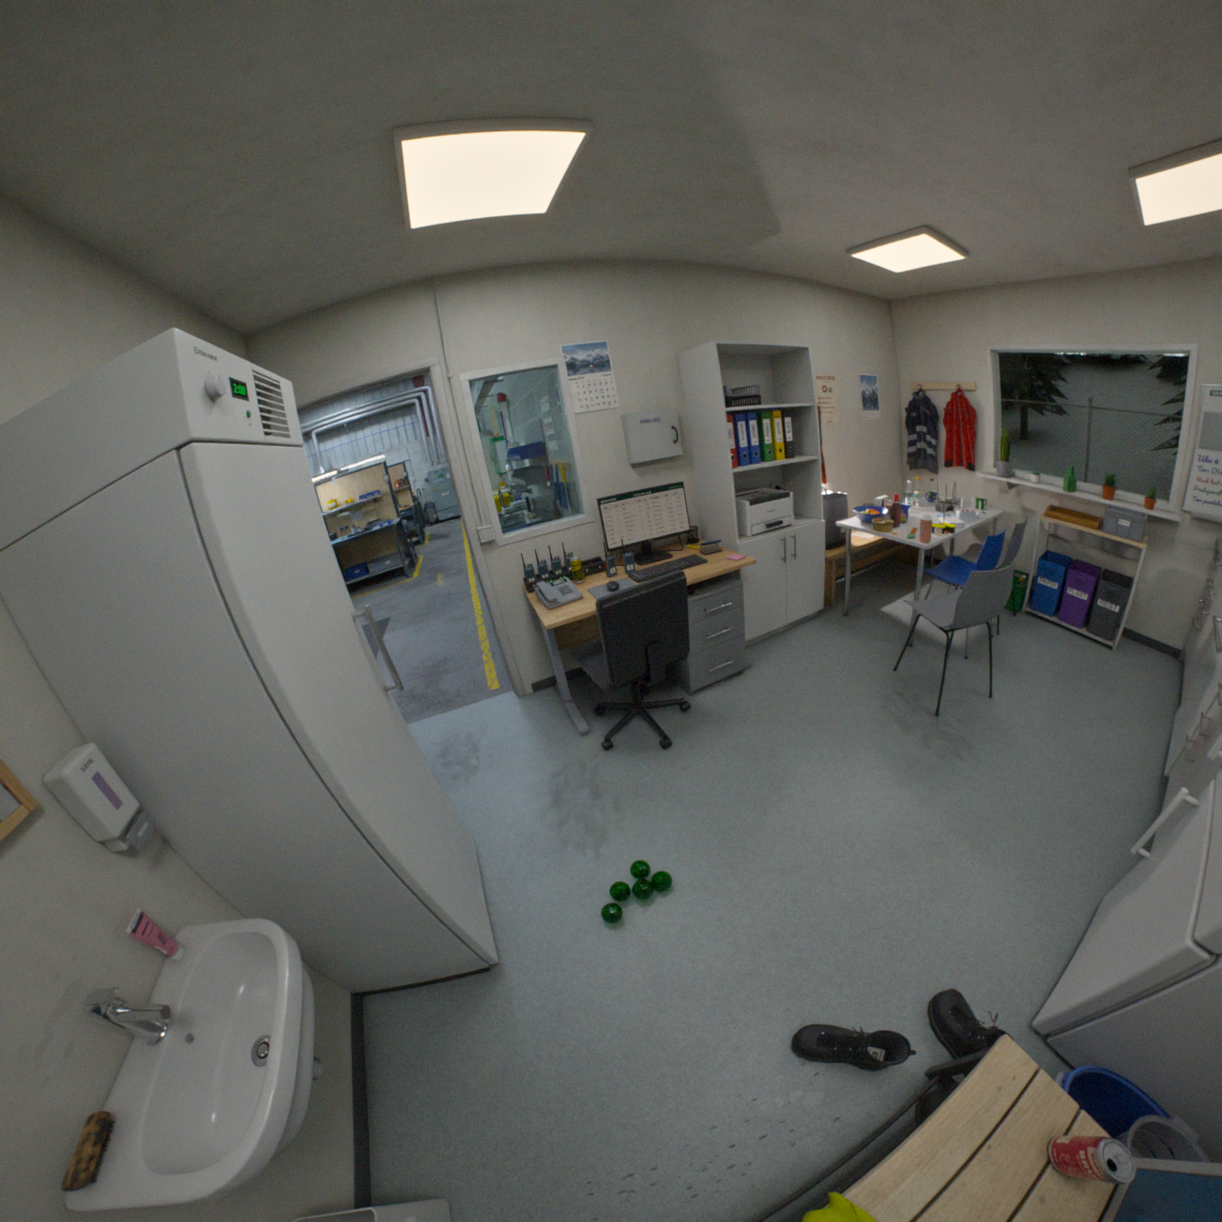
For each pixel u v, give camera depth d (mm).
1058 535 2108
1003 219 972
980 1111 252
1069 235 878
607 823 1678
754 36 400
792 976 924
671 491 2411
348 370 1697
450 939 938
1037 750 1329
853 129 694
